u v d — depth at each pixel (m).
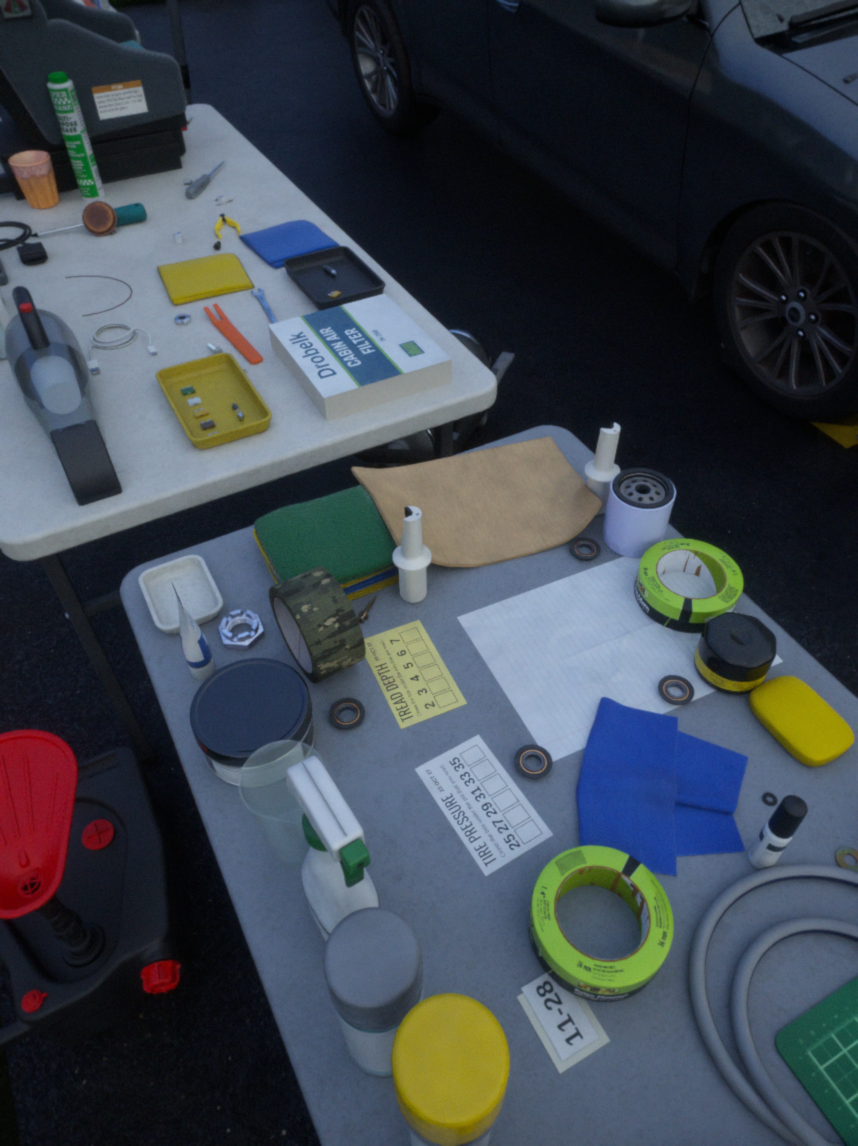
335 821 0.542
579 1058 0.642
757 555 2.047
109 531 1.104
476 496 1.092
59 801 1.183
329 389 1.200
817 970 0.685
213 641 0.933
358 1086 0.631
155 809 1.433
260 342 1.369
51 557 1.228
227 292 1.479
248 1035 1.320
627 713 0.857
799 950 0.696
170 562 0.991
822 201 1.975
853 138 1.884
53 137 1.694
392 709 0.866
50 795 1.191
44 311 1.252
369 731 0.849
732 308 2.431
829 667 1.808
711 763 0.818
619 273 3.060
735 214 2.415
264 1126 1.235
